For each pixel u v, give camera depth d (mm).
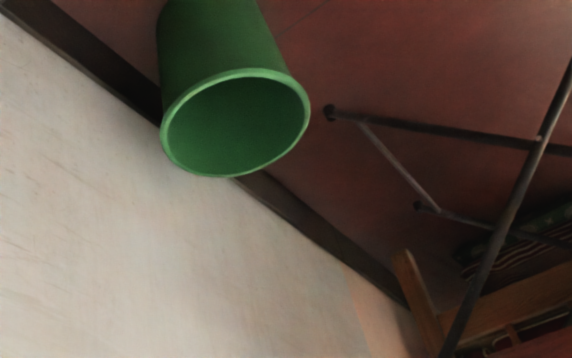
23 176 717
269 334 1031
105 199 830
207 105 1042
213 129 1017
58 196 752
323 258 1433
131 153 945
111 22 990
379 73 1165
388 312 1651
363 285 1584
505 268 1645
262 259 1152
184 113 1011
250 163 977
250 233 1164
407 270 1695
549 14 1105
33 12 883
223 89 1057
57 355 629
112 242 797
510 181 1525
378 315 1567
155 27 1010
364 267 1623
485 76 1211
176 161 930
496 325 1516
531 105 1302
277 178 1384
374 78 1173
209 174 967
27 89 805
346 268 1537
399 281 1699
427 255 1777
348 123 1267
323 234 1475
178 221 963
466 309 901
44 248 689
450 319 1590
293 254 1291
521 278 1718
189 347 825
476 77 1210
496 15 1090
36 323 627
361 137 1309
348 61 1129
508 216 910
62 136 819
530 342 719
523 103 1293
